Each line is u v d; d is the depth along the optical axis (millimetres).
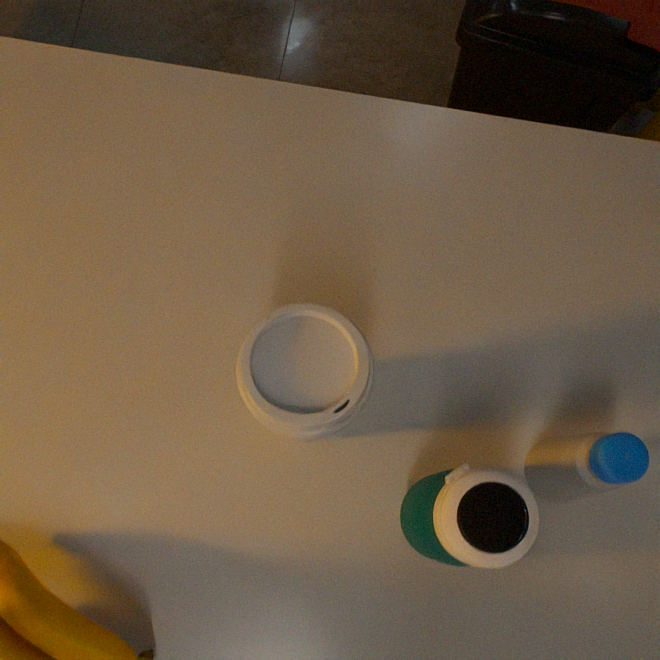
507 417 502
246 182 522
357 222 520
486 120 536
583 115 1190
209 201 519
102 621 473
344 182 525
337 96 535
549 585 485
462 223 523
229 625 475
